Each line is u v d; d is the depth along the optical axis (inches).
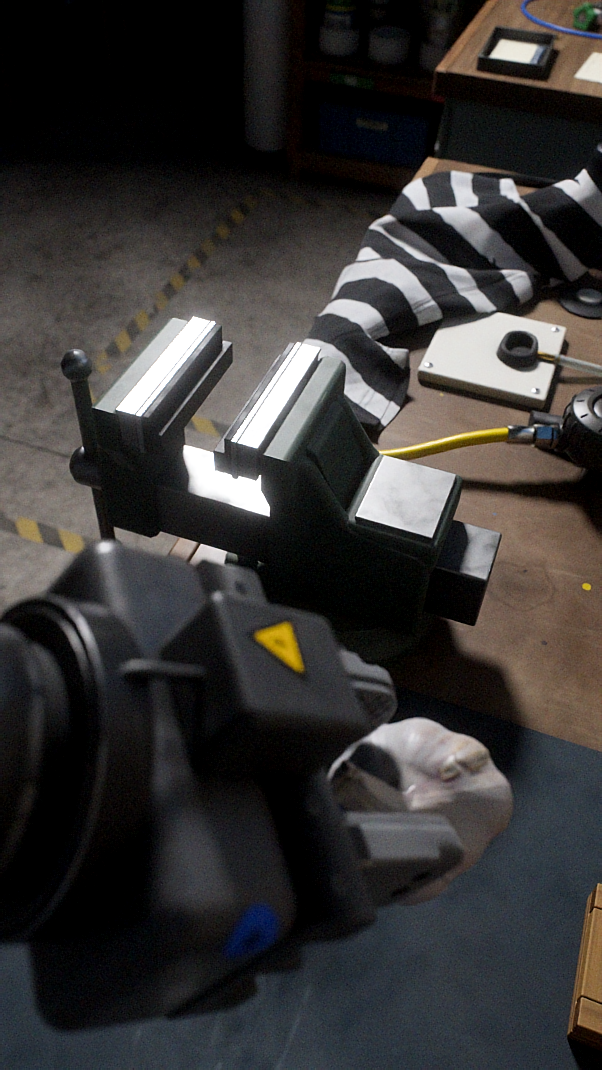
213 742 6.84
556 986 17.89
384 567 21.19
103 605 7.69
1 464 80.09
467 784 10.60
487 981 17.91
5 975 17.67
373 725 10.86
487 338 32.99
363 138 114.84
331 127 115.14
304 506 20.72
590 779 21.08
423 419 30.33
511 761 21.34
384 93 120.80
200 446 82.75
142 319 96.74
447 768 10.62
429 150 116.54
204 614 7.26
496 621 24.41
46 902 6.32
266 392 20.48
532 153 54.90
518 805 20.56
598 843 20.00
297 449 19.55
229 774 7.23
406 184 115.83
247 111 119.18
